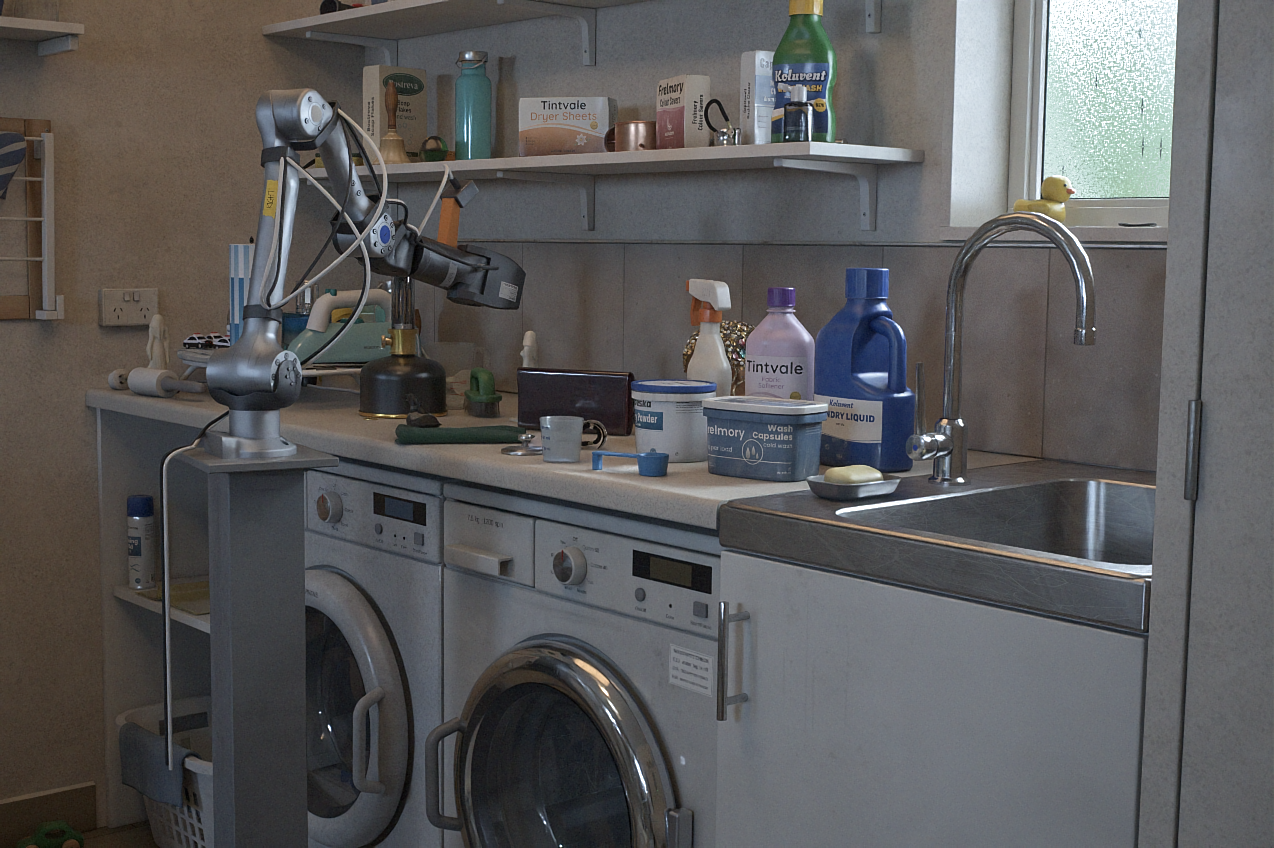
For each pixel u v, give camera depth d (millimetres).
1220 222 1421
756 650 1881
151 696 3391
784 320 2309
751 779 1900
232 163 3425
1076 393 2282
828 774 1808
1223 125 1413
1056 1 2455
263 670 2143
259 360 2111
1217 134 1418
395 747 2487
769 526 1851
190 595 3166
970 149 2441
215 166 3400
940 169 2447
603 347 3043
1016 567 1600
